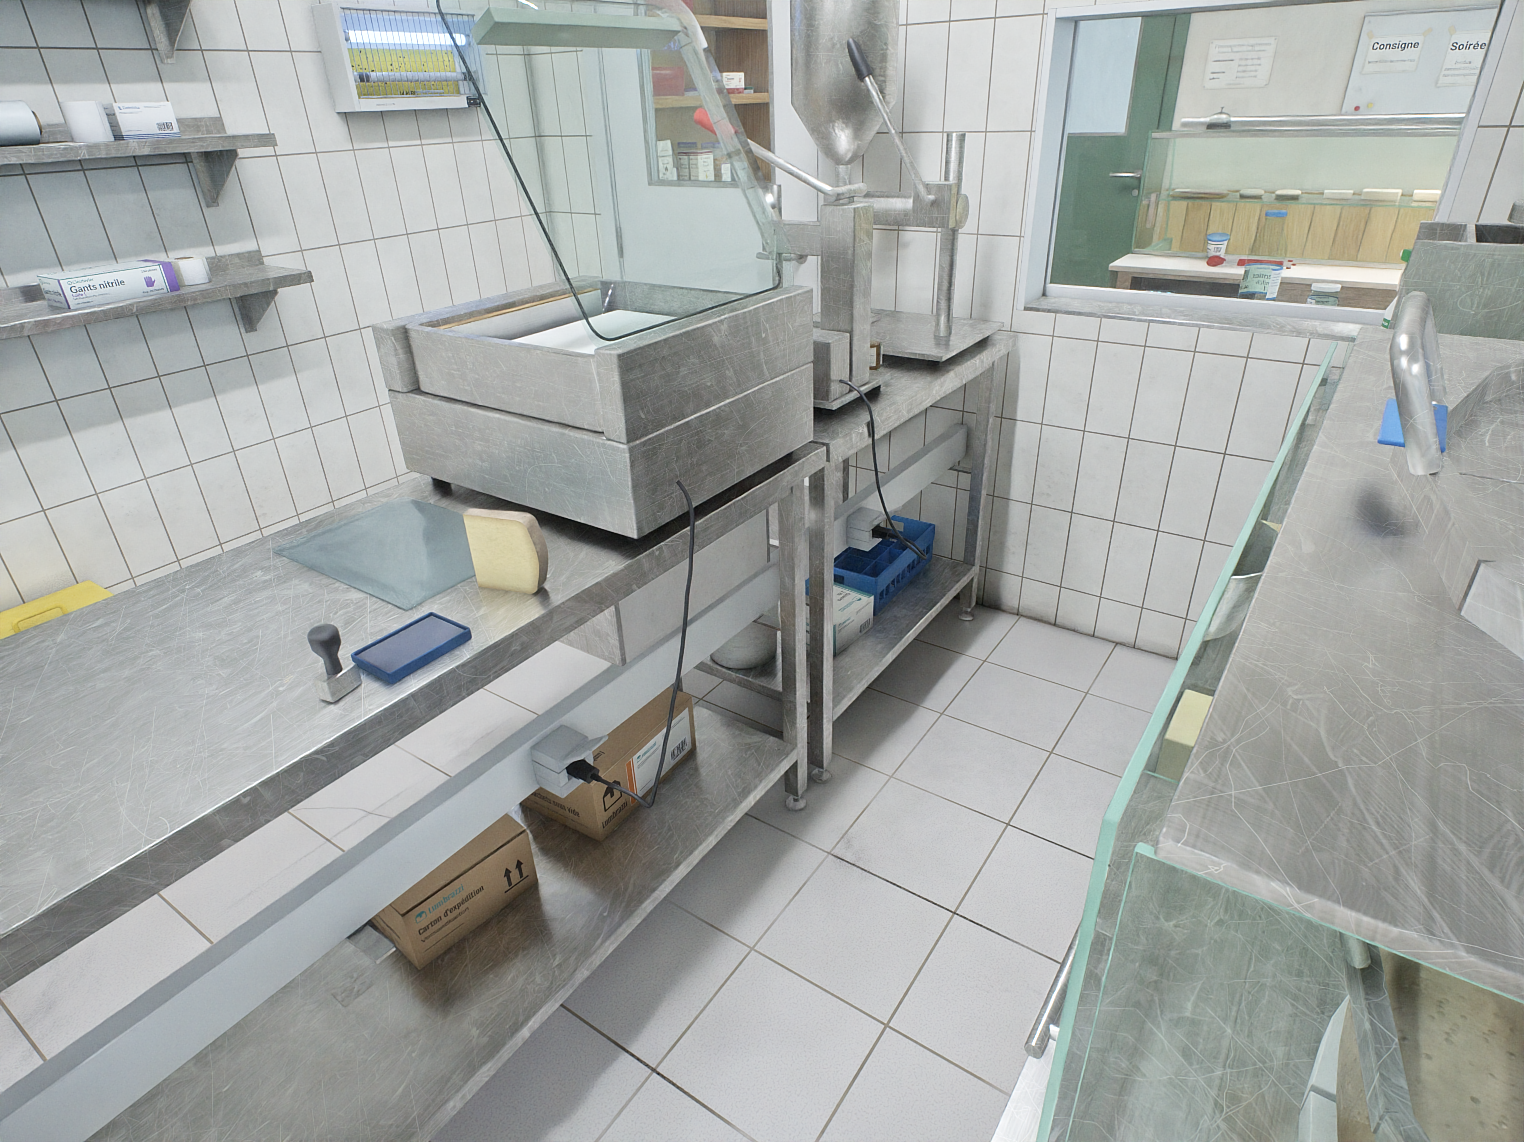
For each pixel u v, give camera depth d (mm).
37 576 2230
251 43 2324
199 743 950
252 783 890
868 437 1825
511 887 1617
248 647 1117
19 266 2048
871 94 2034
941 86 2299
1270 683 243
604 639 1455
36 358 2117
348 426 2818
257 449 2601
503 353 1324
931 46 2272
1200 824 198
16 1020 1671
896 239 2541
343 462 2835
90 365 2210
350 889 1188
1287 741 222
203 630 1158
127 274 2060
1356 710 232
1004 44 2175
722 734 2035
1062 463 2535
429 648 1079
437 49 2728
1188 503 2379
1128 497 2466
